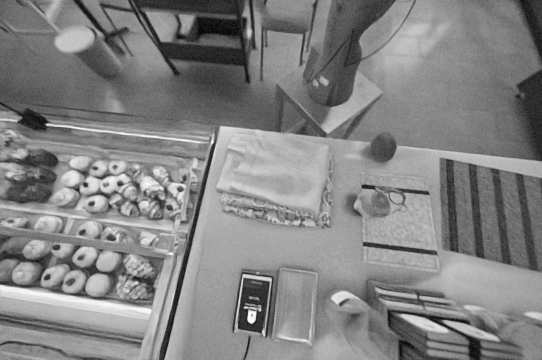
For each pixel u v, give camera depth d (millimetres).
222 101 1753
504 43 1937
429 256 528
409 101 1736
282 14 1434
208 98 1764
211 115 1708
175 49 1593
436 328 355
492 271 519
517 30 1989
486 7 2095
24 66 1897
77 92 1796
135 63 1897
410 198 577
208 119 1696
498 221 554
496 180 591
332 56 699
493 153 1576
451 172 600
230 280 518
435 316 434
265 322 459
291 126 1668
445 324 387
